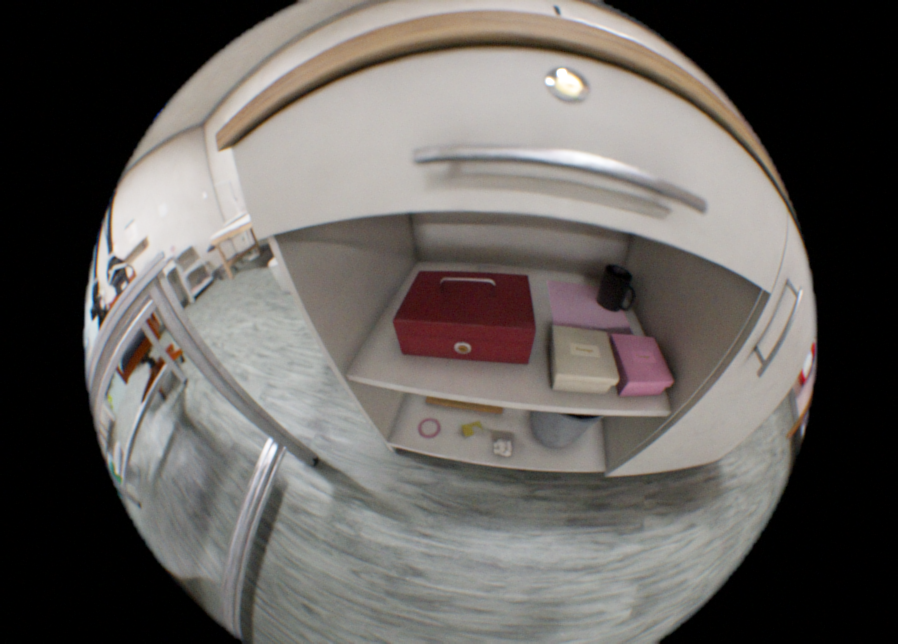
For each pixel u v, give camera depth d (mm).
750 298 135
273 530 491
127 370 508
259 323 1365
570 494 585
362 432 802
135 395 819
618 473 515
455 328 416
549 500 584
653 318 437
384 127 134
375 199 181
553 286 635
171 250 1530
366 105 119
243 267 2423
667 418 332
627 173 90
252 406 455
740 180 54
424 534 544
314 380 985
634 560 353
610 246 583
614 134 99
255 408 464
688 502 413
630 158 107
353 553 486
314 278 344
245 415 434
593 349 394
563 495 587
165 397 847
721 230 101
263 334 1268
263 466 486
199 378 1008
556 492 599
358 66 90
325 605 326
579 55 62
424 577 442
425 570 459
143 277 144
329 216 199
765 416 207
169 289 216
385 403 658
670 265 357
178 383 972
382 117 127
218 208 2218
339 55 72
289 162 158
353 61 79
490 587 408
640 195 123
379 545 514
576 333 426
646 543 381
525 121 115
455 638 278
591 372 359
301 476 663
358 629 278
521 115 112
